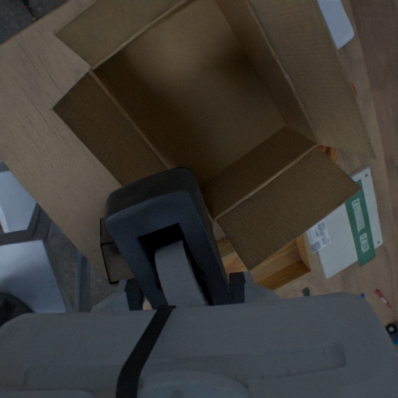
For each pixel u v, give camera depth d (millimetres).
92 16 266
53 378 136
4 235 657
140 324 166
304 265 677
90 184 517
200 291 228
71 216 534
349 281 794
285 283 660
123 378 116
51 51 416
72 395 113
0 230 1500
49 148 475
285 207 443
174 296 198
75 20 256
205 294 240
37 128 457
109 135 338
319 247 688
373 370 124
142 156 380
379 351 133
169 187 192
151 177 219
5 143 454
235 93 502
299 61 365
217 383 116
